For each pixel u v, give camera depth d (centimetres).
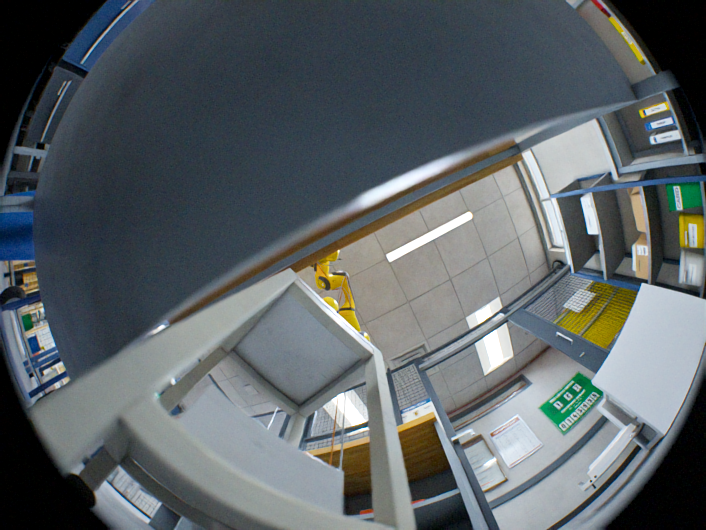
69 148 10.7
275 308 61.1
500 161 69.4
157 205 12.4
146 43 9.6
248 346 62.6
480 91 11.5
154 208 12.4
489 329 208.9
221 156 12.1
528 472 112.6
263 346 62.5
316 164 12.2
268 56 11.1
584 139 113.3
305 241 73.0
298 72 11.4
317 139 12.0
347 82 11.5
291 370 63.4
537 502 67.2
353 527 10.4
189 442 9.6
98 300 13.3
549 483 79.6
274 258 73.6
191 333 18.7
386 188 12.6
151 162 11.9
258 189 12.3
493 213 247.1
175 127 11.7
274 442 21.0
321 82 11.5
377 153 12.1
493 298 259.1
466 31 10.6
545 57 10.4
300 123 11.9
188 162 12.0
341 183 12.3
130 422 6.6
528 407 199.6
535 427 163.7
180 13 9.2
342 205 12.5
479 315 264.9
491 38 10.6
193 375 42.4
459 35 10.7
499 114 11.6
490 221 248.3
